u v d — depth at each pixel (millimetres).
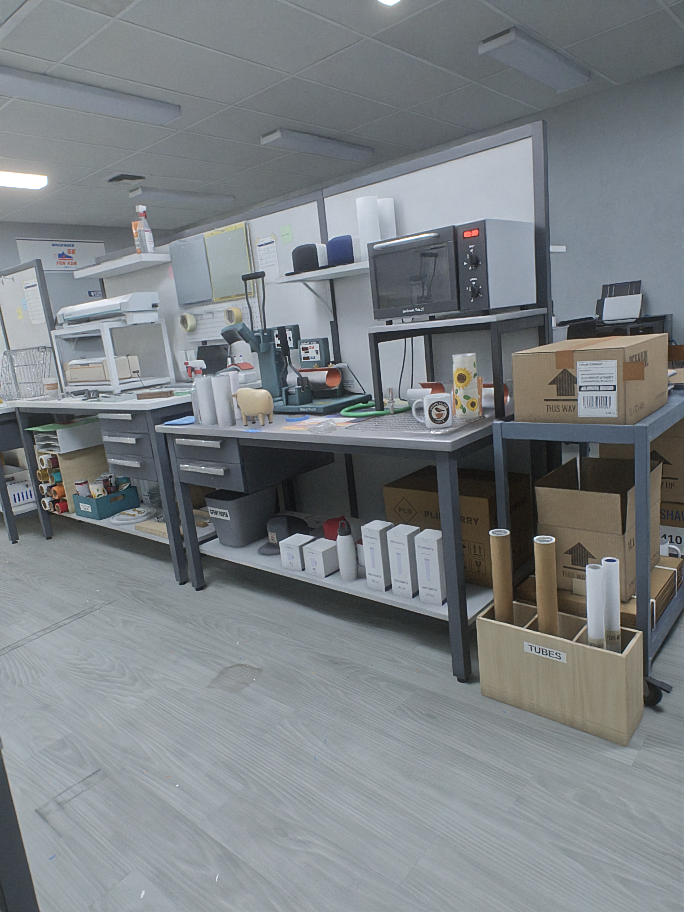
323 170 6384
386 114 4846
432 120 5132
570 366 1678
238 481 2470
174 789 1638
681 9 3633
